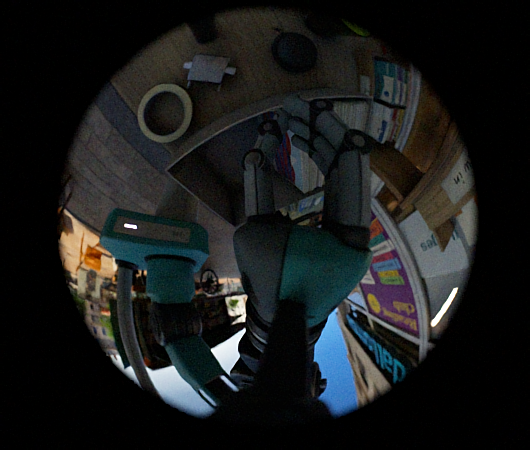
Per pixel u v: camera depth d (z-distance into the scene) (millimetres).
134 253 170
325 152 61
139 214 177
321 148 62
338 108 99
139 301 1068
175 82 75
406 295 604
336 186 58
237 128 182
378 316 1175
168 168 105
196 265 330
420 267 463
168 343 110
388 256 961
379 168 216
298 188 257
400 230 723
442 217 68
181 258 255
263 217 68
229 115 132
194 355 112
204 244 280
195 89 101
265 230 51
